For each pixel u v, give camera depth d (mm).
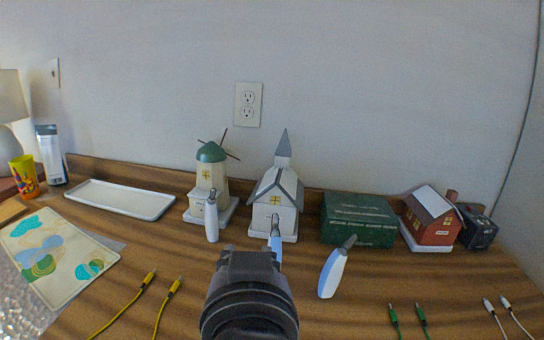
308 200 581
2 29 493
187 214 489
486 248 435
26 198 432
